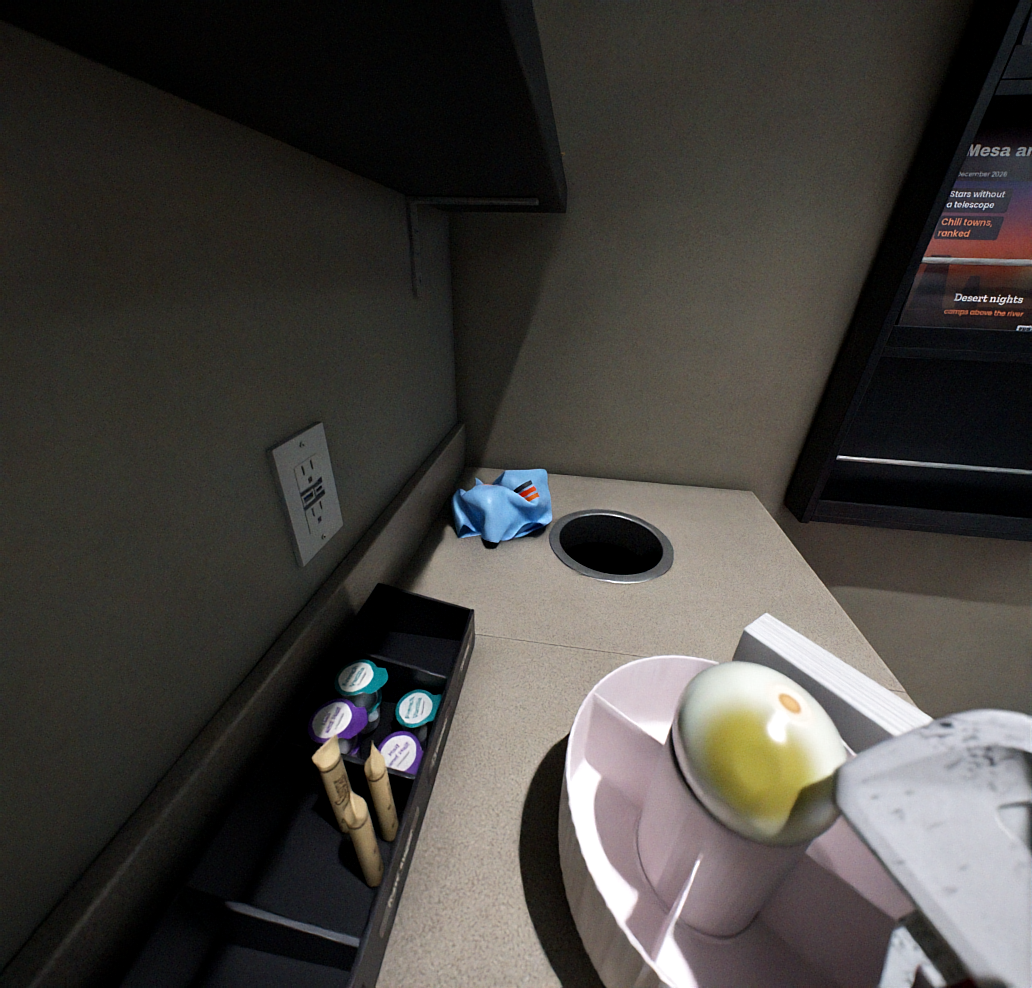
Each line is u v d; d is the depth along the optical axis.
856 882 0.255
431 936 0.267
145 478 0.230
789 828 0.179
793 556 0.642
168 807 0.242
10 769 0.183
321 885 0.285
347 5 0.142
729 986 0.230
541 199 0.520
